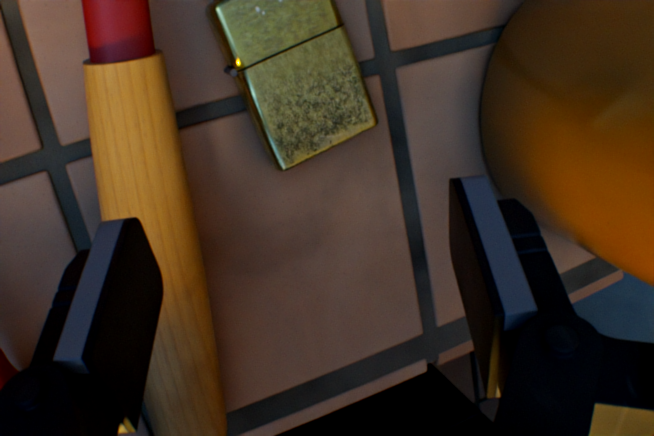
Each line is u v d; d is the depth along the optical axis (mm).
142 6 152
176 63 187
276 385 232
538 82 195
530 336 85
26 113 174
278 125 191
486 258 100
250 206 209
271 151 194
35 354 100
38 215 183
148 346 119
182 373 189
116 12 149
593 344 83
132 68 152
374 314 239
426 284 246
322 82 192
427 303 249
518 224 111
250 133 202
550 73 190
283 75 187
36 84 174
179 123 194
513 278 96
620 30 168
